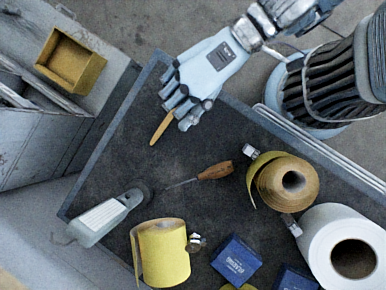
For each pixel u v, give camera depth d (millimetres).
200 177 594
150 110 630
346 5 1434
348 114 862
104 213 445
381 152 1453
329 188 574
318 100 905
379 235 465
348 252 555
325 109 877
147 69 629
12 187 693
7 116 533
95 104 867
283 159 479
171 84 431
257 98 1546
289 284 567
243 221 610
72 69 868
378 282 471
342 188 569
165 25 1609
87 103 871
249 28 385
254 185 600
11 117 544
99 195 668
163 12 1605
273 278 607
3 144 570
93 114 870
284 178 588
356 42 616
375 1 1409
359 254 524
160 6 1606
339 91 768
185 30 1590
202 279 637
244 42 396
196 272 638
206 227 626
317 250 485
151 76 624
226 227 618
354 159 1479
